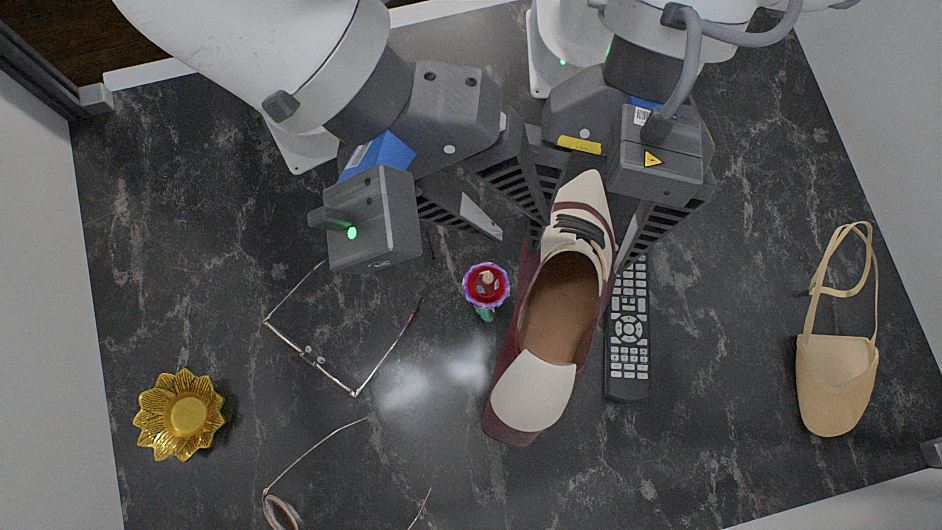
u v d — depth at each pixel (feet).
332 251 1.027
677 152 1.058
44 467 2.011
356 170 1.039
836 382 2.528
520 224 2.666
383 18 0.979
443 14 2.896
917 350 2.575
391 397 2.497
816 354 2.554
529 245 1.482
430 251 2.583
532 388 1.258
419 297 2.589
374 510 2.402
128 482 2.410
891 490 2.314
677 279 2.624
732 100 2.812
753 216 2.692
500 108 1.109
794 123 2.792
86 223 2.635
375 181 0.984
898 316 2.605
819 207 2.706
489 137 1.071
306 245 2.630
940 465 2.403
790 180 2.731
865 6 2.464
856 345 2.552
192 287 2.582
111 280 2.583
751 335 2.577
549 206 1.397
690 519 2.414
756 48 2.872
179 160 2.705
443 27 2.869
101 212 2.647
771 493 2.440
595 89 1.203
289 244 2.630
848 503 2.299
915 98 2.344
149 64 2.814
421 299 2.567
